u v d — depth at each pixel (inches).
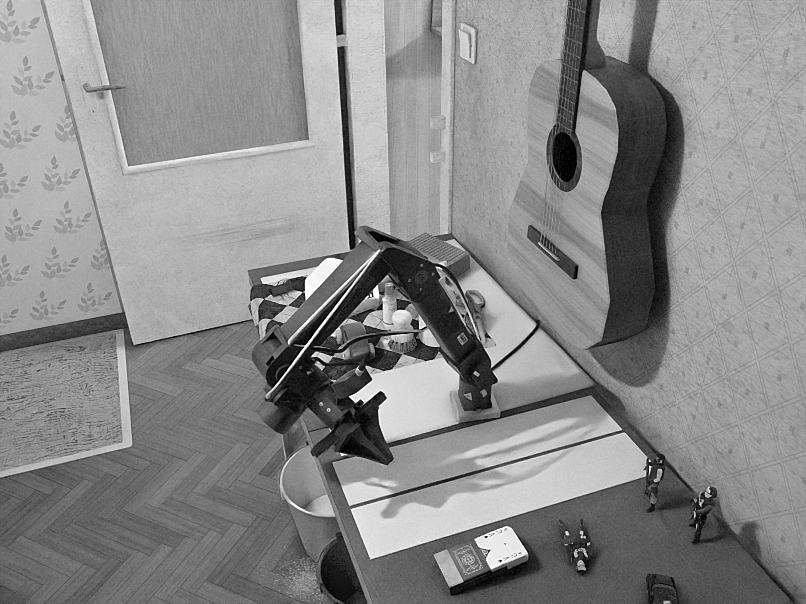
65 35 93.58
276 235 118.23
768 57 37.91
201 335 121.06
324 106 110.59
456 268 71.31
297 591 79.86
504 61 64.81
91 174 103.12
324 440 44.57
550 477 50.02
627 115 43.33
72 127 105.38
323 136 112.88
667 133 46.40
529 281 57.53
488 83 68.56
